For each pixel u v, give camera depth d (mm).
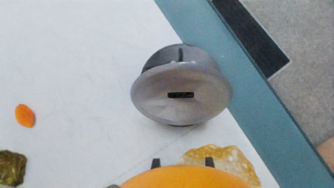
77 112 343
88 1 363
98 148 334
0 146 344
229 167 316
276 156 317
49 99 348
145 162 328
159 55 336
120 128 336
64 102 346
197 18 348
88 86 346
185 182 77
